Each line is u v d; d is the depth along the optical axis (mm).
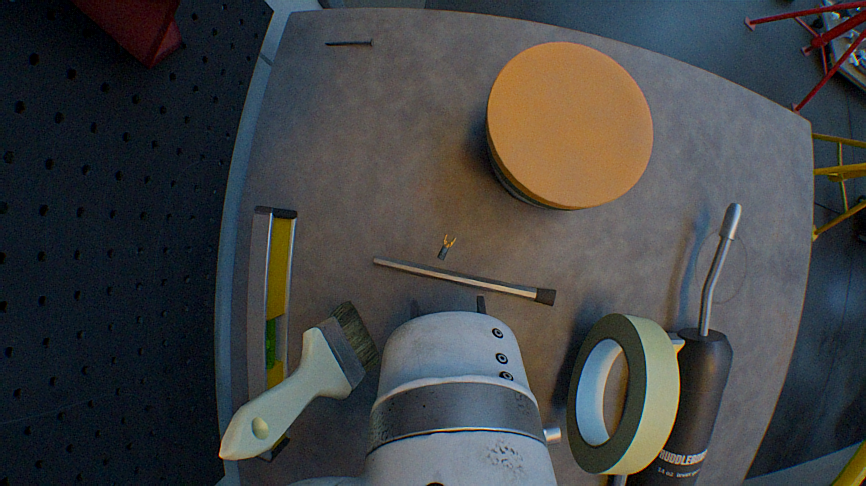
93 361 129
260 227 233
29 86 71
